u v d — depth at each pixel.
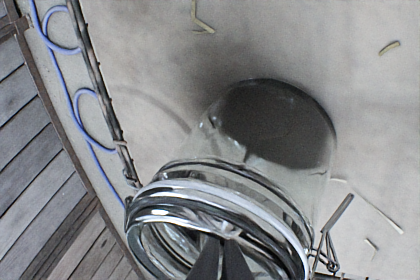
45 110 1.717
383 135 0.193
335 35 0.169
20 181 1.620
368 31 0.159
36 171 1.713
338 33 0.168
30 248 1.712
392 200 0.220
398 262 0.257
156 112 0.263
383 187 0.217
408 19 0.144
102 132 1.714
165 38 0.216
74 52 1.394
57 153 1.852
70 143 1.922
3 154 1.506
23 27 1.404
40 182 1.749
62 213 1.923
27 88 1.583
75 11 0.249
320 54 0.180
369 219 0.241
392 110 0.180
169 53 0.223
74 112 1.672
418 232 0.227
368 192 0.226
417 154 0.189
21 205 1.640
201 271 0.074
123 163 0.353
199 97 0.236
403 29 0.149
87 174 2.064
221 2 0.184
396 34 0.152
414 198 0.210
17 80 1.518
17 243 1.627
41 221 1.778
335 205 0.247
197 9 0.193
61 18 1.330
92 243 2.191
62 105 1.719
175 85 0.238
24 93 1.571
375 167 0.210
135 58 0.237
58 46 1.447
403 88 0.169
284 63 0.193
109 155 1.819
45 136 1.742
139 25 0.217
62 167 1.887
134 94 0.261
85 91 1.531
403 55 0.158
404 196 0.213
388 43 0.158
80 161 2.001
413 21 0.143
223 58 0.209
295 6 0.168
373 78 0.174
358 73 0.177
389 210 0.227
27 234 1.689
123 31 0.226
